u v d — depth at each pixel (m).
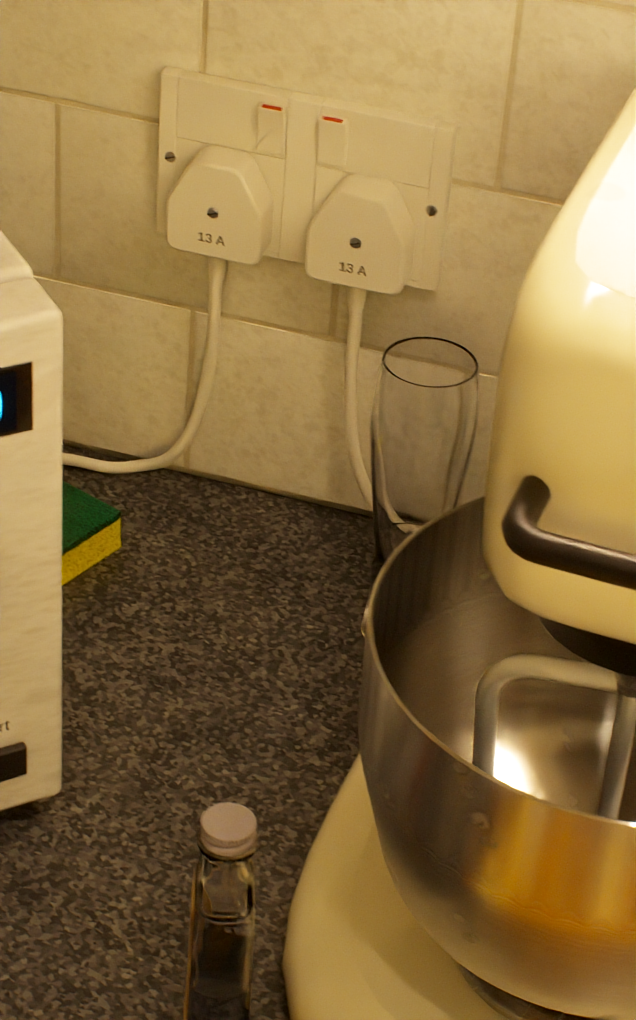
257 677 1.085
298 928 0.913
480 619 0.919
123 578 1.140
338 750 1.046
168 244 1.106
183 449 1.181
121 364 1.192
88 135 1.122
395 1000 0.876
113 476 1.213
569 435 0.703
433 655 0.908
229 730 1.052
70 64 1.103
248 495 1.207
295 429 1.183
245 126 1.083
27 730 0.955
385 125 1.061
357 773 0.989
